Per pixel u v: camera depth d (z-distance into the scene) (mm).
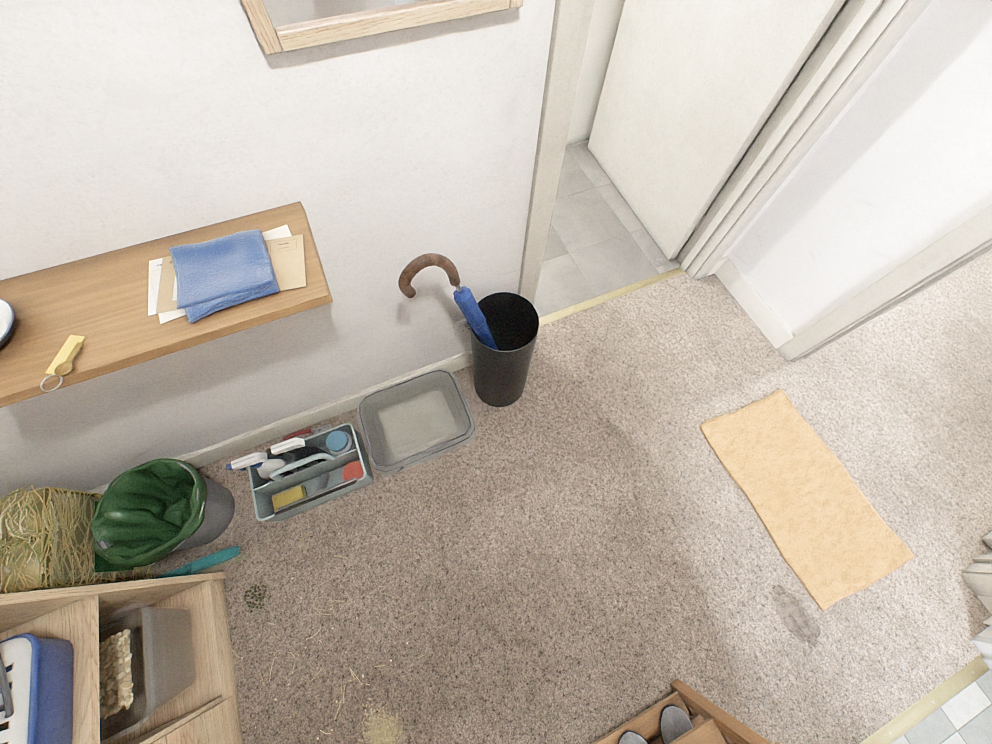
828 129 1204
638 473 1420
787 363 1630
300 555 1275
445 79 627
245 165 615
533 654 1181
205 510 1154
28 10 404
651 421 1505
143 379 924
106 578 1088
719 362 1622
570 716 1122
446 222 890
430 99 644
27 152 497
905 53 1009
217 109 539
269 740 1081
